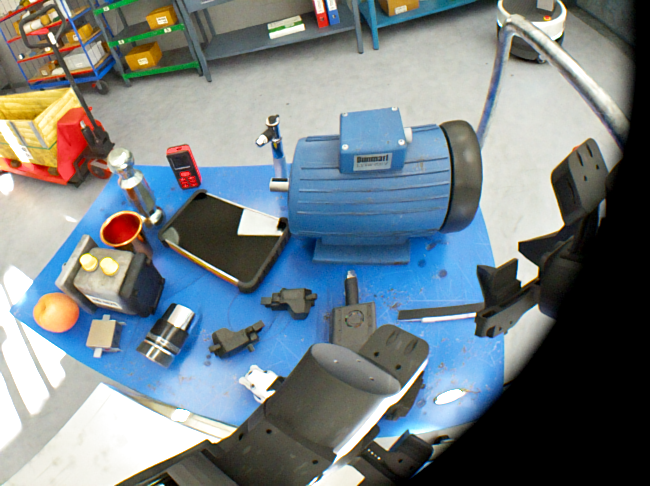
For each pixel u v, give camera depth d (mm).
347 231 255
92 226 613
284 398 55
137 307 325
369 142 250
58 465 116
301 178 314
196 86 2542
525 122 378
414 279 166
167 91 2710
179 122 2156
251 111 1847
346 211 255
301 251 332
